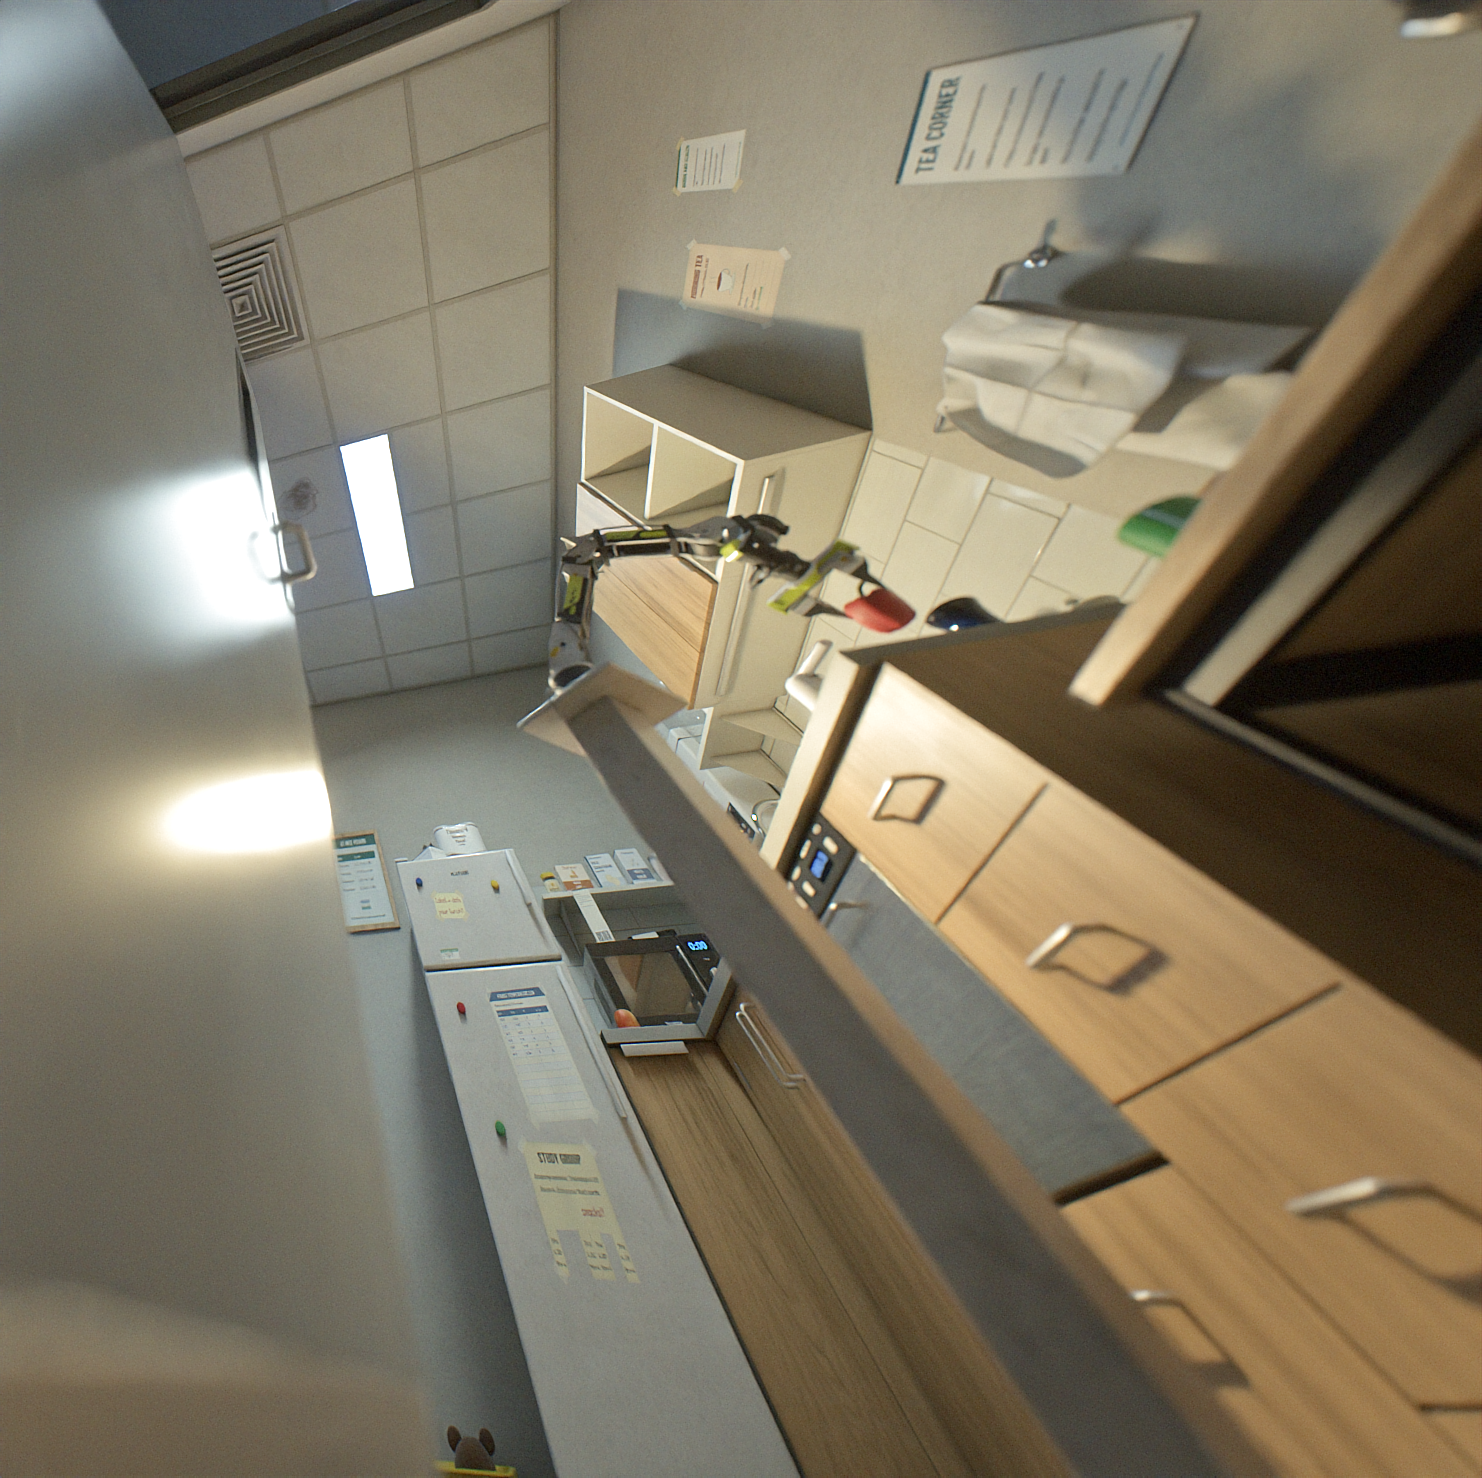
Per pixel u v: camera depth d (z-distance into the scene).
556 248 2.174
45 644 0.129
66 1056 0.098
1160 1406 0.370
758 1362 1.210
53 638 0.133
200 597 0.296
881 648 0.813
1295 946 0.483
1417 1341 0.476
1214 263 0.719
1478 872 0.435
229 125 1.702
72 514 0.164
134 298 0.340
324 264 2.236
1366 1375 0.511
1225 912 0.519
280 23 2.549
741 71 1.262
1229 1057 0.544
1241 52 0.661
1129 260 0.787
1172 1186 0.618
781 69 1.176
